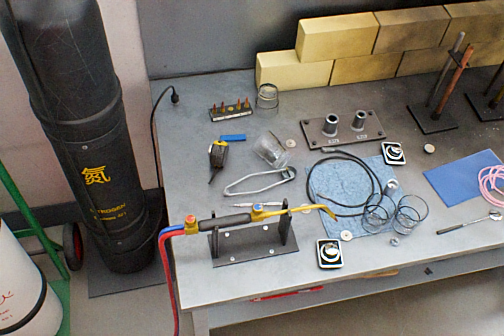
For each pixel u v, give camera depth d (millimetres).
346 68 1538
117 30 1401
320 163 1395
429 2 1576
